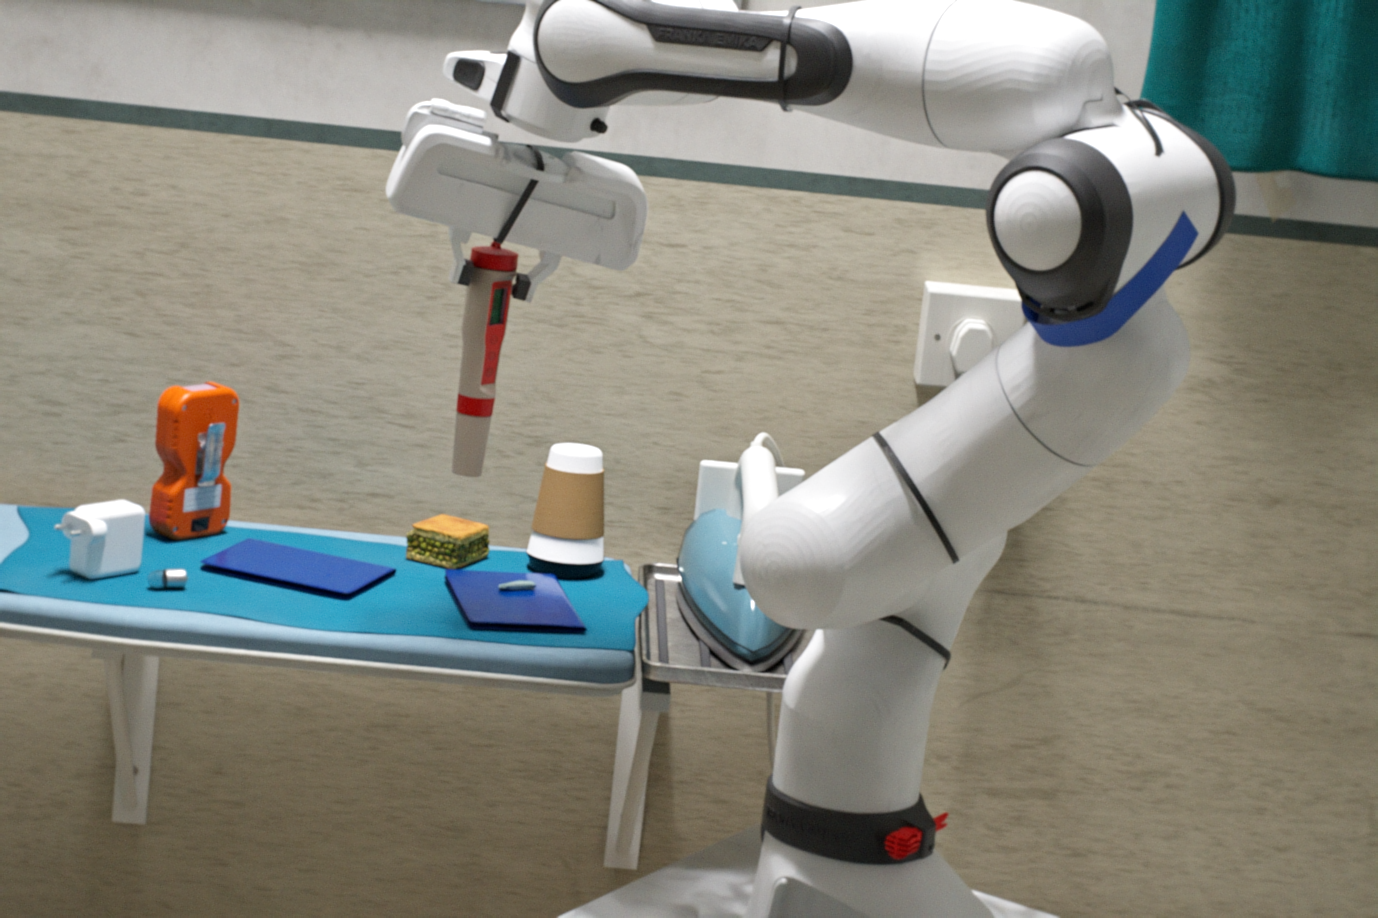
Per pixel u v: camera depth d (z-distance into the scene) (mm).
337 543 3270
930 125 2690
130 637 3015
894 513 2713
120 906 3438
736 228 3294
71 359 3316
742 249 3298
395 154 3276
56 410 3327
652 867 3434
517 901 3441
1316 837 3433
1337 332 3321
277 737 3401
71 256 3295
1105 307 2597
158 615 3026
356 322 3311
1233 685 3398
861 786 2807
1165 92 3182
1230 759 3415
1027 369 2658
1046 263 2576
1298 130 3202
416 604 3123
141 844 3424
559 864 3433
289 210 3287
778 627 3098
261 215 3287
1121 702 3401
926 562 2728
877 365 3324
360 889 3437
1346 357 3327
